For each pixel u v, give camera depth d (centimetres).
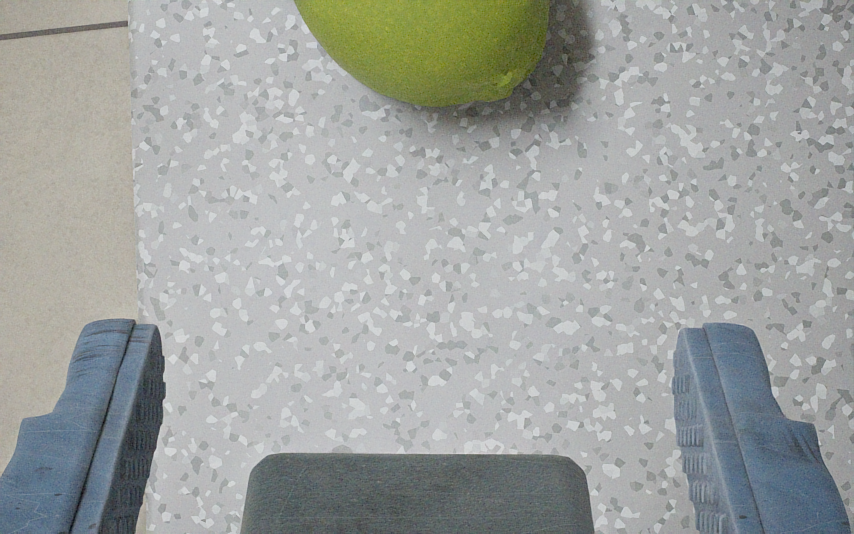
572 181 56.1
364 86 57.5
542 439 55.2
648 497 54.6
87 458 27.6
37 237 154.8
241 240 57.4
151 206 57.9
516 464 20.5
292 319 56.8
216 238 57.5
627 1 56.6
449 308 56.2
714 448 28.2
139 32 58.7
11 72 157.1
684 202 55.6
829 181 55.0
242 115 57.9
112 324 31.6
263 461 20.6
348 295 56.6
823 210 54.9
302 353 56.6
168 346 57.2
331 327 56.6
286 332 56.8
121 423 28.7
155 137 58.2
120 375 30.1
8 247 155.1
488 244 56.2
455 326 56.1
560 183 56.2
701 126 55.8
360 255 56.8
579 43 56.7
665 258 55.4
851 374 54.2
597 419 55.1
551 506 19.7
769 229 55.1
